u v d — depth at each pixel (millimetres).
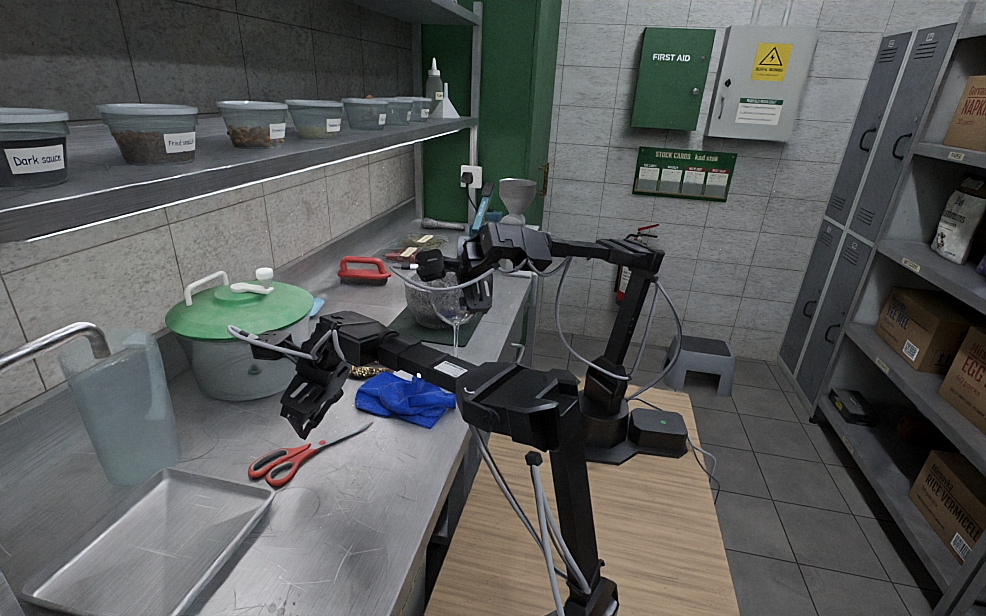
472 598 753
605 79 2638
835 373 2397
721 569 821
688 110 2491
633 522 902
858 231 2292
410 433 893
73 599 584
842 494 2050
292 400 688
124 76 850
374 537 687
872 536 1858
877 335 2171
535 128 2177
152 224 942
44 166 521
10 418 727
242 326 879
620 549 847
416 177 2185
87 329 507
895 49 2185
